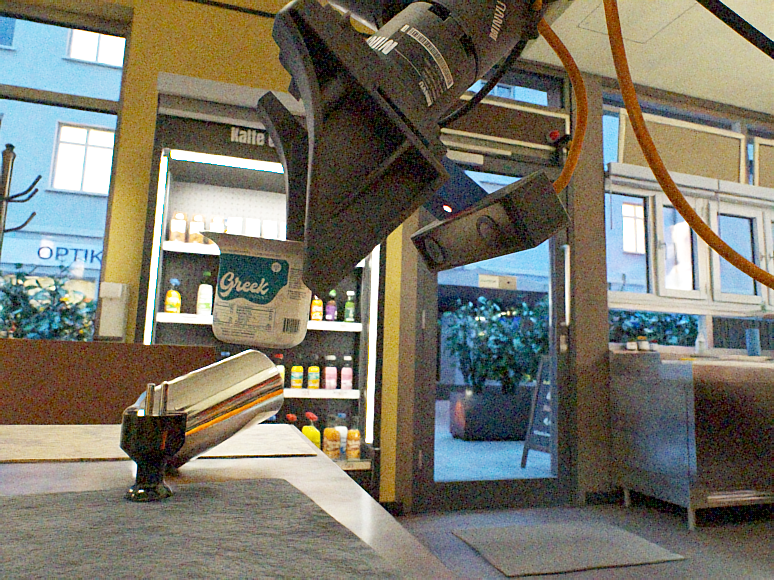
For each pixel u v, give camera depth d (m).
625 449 3.241
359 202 0.241
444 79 0.275
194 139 2.288
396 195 0.246
